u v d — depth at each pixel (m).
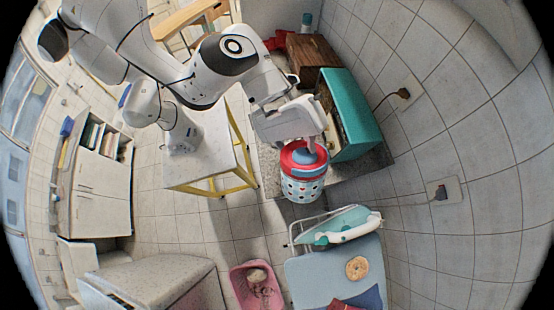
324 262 0.421
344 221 0.415
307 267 0.416
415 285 0.311
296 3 0.593
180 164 0.606
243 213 1.284
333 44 0.672
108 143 1.002
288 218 1.279
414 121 0.353
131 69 0.248
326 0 0.549
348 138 0.371
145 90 0.297
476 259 0.114
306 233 0.448
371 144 0.387
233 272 0.934
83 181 0.600
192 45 1.469
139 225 1.155
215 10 1.064
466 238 0.168
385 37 0.348
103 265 0.595
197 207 1.281
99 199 0.746
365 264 0.387
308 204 1.324
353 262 0.400
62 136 0.522
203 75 0.193
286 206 1.316
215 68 0.184
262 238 1.211
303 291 0.383
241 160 1.454
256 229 1.238
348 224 0.413
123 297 0.268
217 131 0.664
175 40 1.981
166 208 1.254
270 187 0.509
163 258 0.891
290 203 1.325
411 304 0.293
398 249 0.451
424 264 0.300
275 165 0.536
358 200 0.783
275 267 1.119
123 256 0.918
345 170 0.533
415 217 0.377
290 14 0.659
